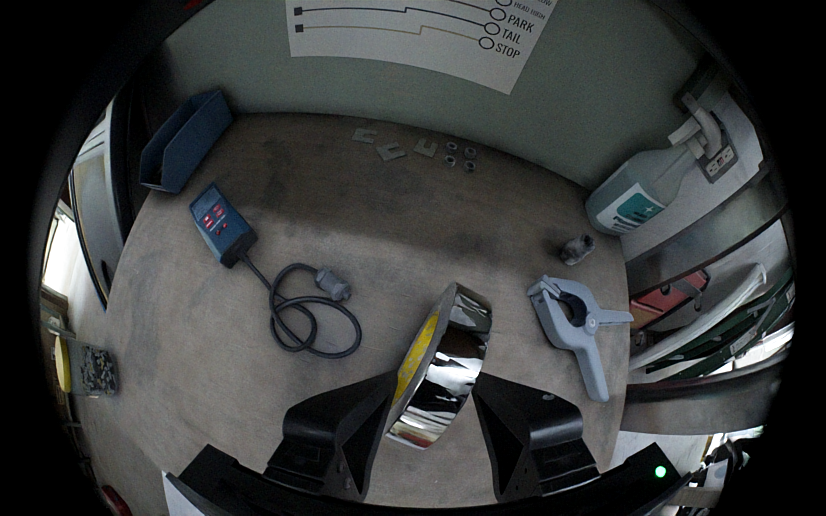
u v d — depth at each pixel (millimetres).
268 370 200
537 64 185
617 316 228
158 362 171
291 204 262
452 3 141
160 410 150
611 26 91
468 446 198
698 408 114
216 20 119
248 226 222
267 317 217
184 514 137
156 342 179
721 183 163
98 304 756
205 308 208
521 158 337
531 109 248
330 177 280
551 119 251
